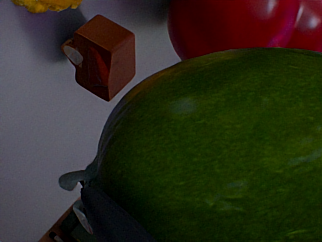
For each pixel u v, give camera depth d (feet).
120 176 0.323
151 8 0.959
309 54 0.341
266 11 0.840
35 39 0.757
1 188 0.907
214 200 0.300
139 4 0.920
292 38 0.878
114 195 0.328
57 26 0.780
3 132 0.822
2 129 0.816
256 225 0.302
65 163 1.038
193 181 0.302
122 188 0.322
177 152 0.307
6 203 0.947
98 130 1.068
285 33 0.865
